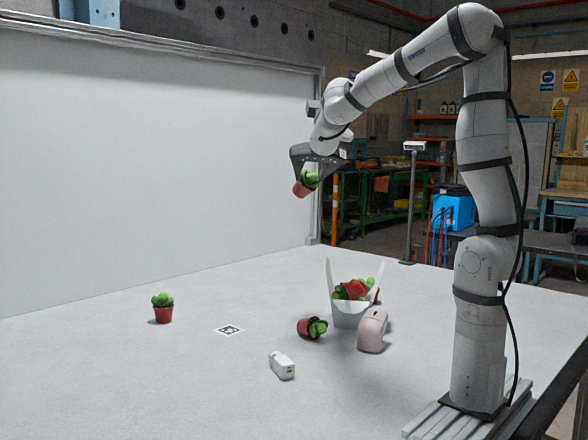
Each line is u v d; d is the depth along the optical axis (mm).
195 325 1474
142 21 4515
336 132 1207
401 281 1949
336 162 1354
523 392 1051
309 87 2402
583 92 6967
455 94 8112
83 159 1616
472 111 932
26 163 1487
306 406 1053
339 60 6787
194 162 1949
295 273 2029
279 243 2391
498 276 902
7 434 939
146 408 1034
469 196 3345
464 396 967
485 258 904
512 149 4864
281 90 2260
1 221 1457
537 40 7254
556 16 6898
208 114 1969
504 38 920
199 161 1967
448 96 8189
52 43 1497
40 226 1542
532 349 1356
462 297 947
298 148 1331
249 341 1370
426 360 1277
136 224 1793
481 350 938
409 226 2177
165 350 1304
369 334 1306
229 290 1799
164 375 1173
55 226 1577
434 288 1869
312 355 1292
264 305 1652
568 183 4614
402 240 6456
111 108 1664
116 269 1758
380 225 7461
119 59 1662
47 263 1574
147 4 4530
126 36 1629
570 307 1693
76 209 1620
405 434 905
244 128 2122
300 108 2374
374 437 951
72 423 978
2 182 1446
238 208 2158
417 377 1188
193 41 4958
